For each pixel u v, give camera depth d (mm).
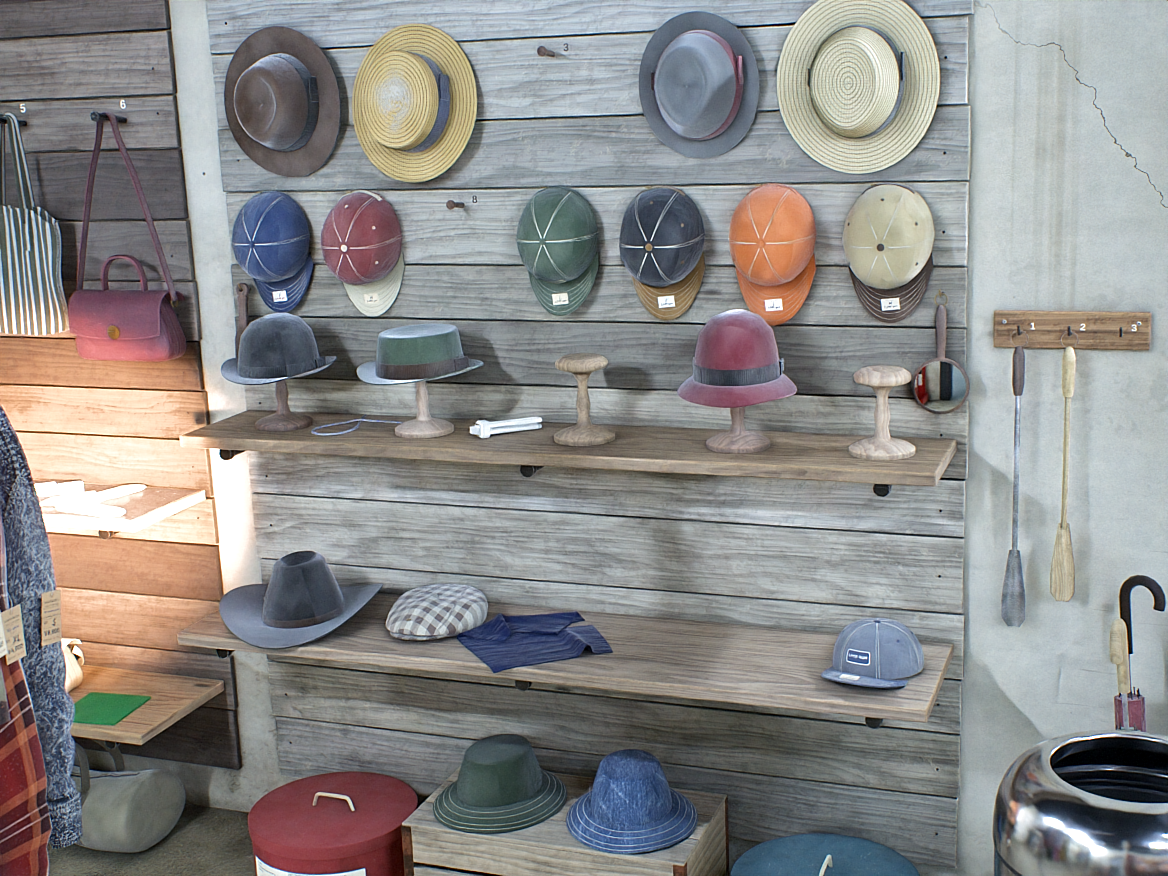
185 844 3745
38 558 1893
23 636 1865
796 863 3186
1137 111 2807
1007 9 2846
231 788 3900
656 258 3049
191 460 3691
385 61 3181
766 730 3321
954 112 2899
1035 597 3074
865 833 3295
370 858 3378
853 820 3298
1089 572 3025
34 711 1926
